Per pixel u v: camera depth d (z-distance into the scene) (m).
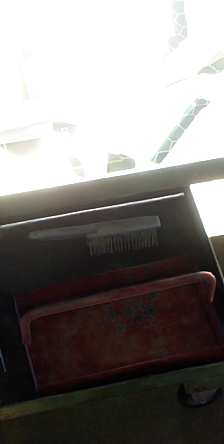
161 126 1.649
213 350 2.097
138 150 1.620
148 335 2.166
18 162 1.605
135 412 2.286
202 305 2.211
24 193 1.509
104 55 1.715
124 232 2.252
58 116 1.661
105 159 1.555
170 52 1.746
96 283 2.202
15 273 2.253
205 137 1.637
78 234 2.236
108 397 2.084
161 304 2.211
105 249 2.294
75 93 1.691
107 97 1.684
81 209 2.351
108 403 2.297
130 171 1.529
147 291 2.052
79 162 1.607
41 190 1.512
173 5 1.813
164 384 2.096
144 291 2.050
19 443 2.238
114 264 2.271
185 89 1.697
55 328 2.172
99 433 2.255
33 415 2.277
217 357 2.125
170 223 2.338
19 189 1.506
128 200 2.365
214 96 1.689
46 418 2.274
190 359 2.101
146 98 1.684
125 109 1.669
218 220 2.595
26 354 2.138
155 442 2.245
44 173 1.592
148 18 1.745
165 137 1.624
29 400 2.018
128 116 1.660
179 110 1.650
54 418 2.274
